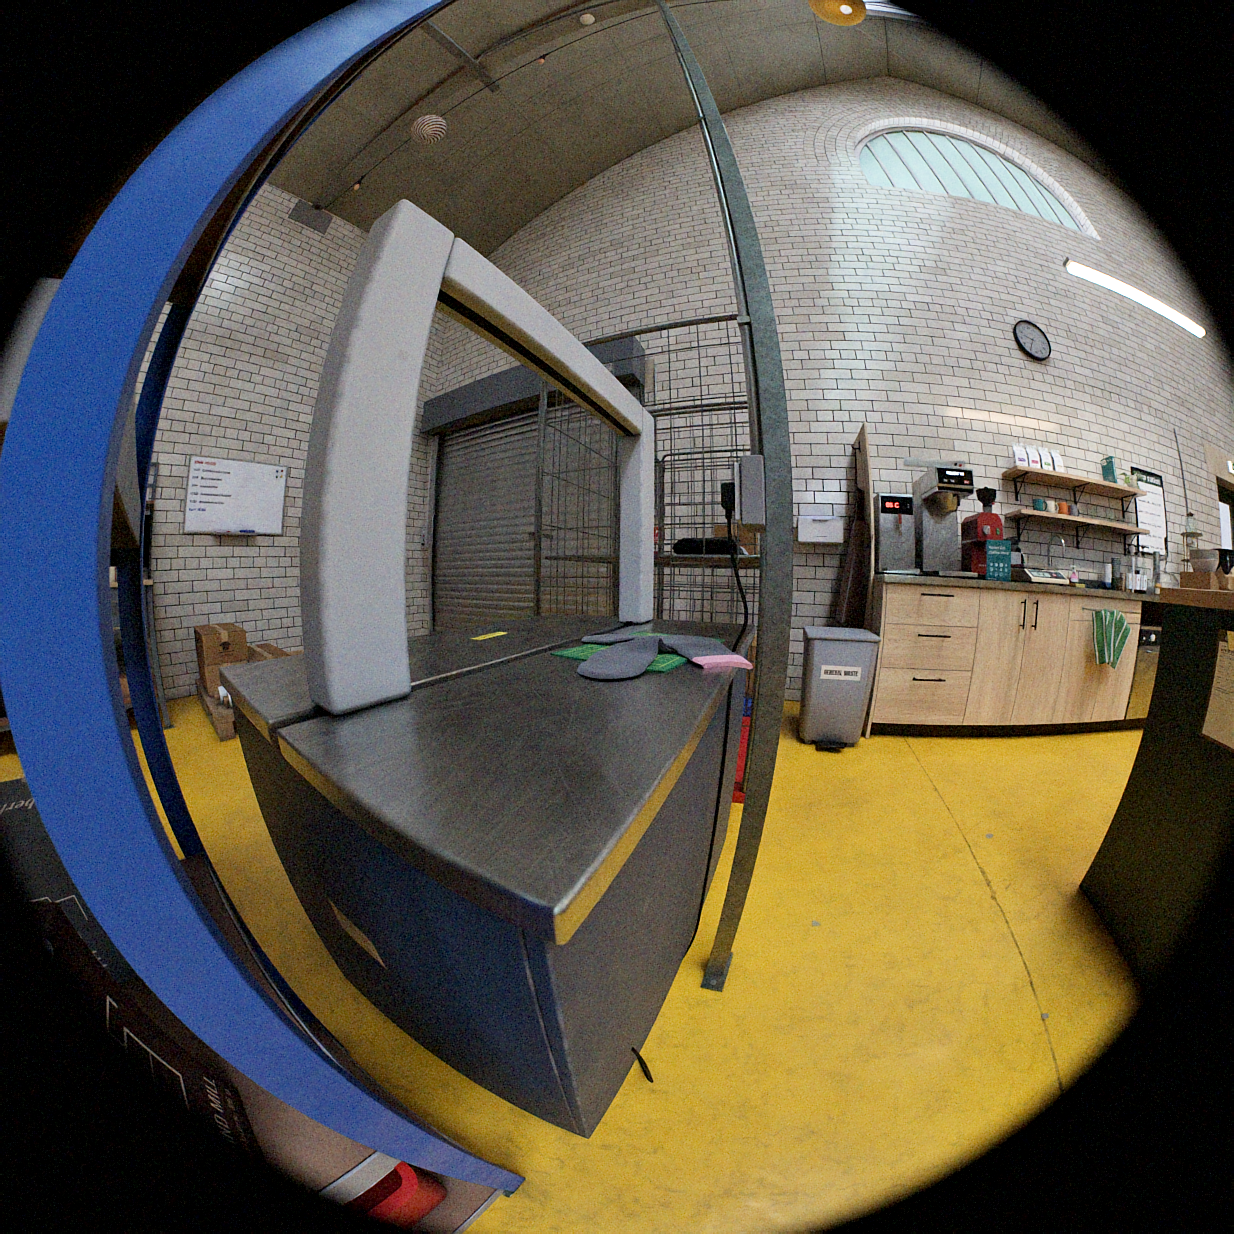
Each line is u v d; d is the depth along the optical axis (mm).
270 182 1101
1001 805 921
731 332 2482
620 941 211
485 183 2417
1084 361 1148
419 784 187
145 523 1279
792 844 1045
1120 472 1163
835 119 1485
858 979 481
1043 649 1298
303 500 262
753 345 506
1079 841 527
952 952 442
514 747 248
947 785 1182
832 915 705
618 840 156
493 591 3487
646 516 907
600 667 456
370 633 293
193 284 167
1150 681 823
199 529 1779
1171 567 910
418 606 3980
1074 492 1446
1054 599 1253
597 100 1688
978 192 1198
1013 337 1476
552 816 171
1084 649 1148
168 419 1352
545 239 3100
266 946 430
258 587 2314
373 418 272
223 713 1357
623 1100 287
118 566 186
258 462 2164
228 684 306
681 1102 276
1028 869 563
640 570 895
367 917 220
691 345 2625
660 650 563
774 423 494
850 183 1736
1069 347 1200
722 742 589
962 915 538
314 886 289
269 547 2383
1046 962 245
